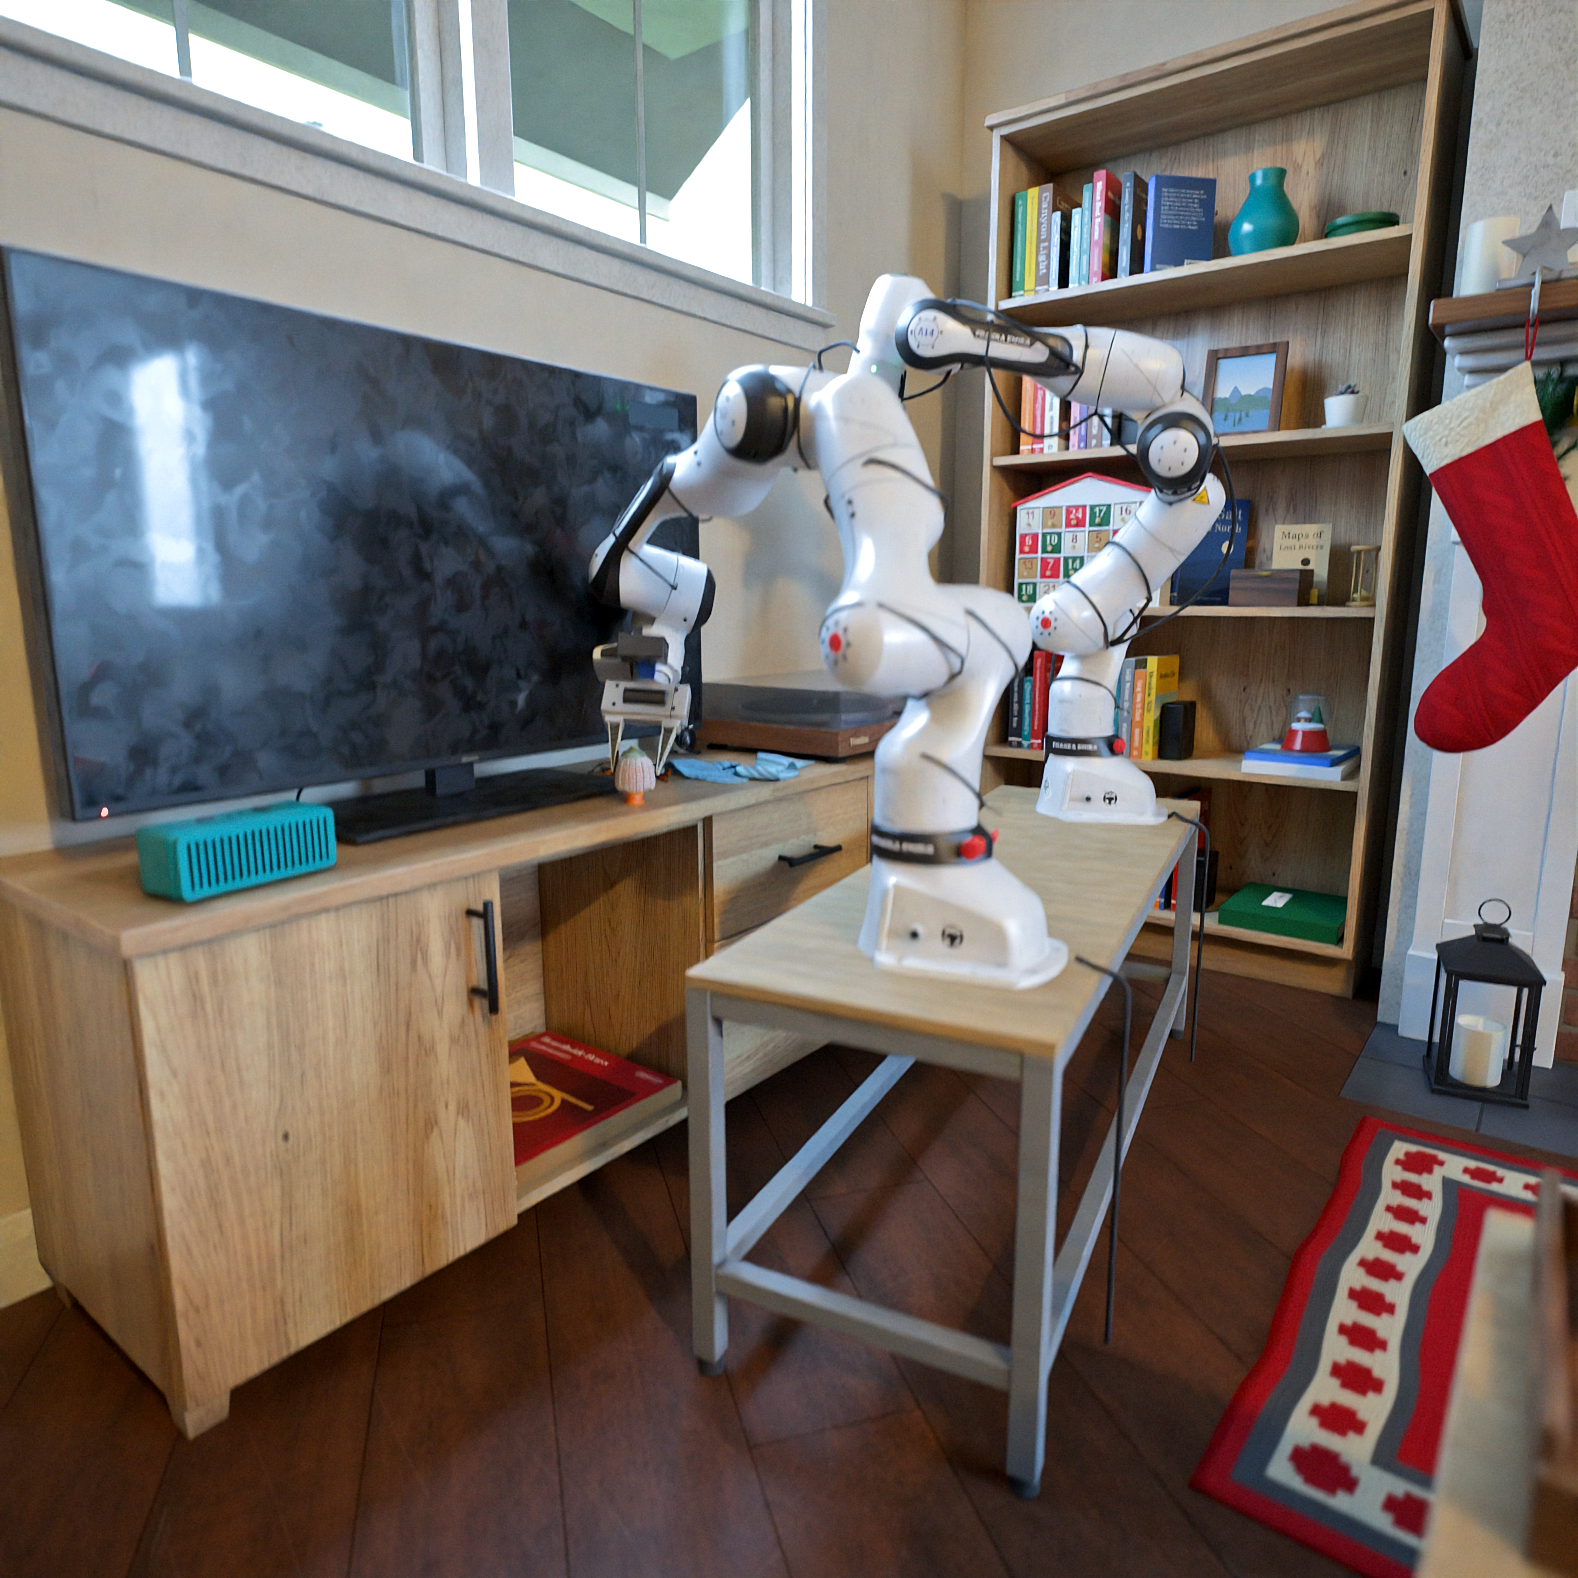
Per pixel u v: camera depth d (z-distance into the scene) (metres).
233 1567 0.914
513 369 1.435
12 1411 1.090
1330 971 2.212
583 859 1.720
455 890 1.198
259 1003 1.030
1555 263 1.588
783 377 1.141
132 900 1.011
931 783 1.054
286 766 1.243
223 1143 1.016
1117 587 1.678
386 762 1.347
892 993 1.002
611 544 1.446
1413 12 1.851
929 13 2.519
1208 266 2.125
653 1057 1.685
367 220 1.474
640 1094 1.574
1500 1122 1.678
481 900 1.228
